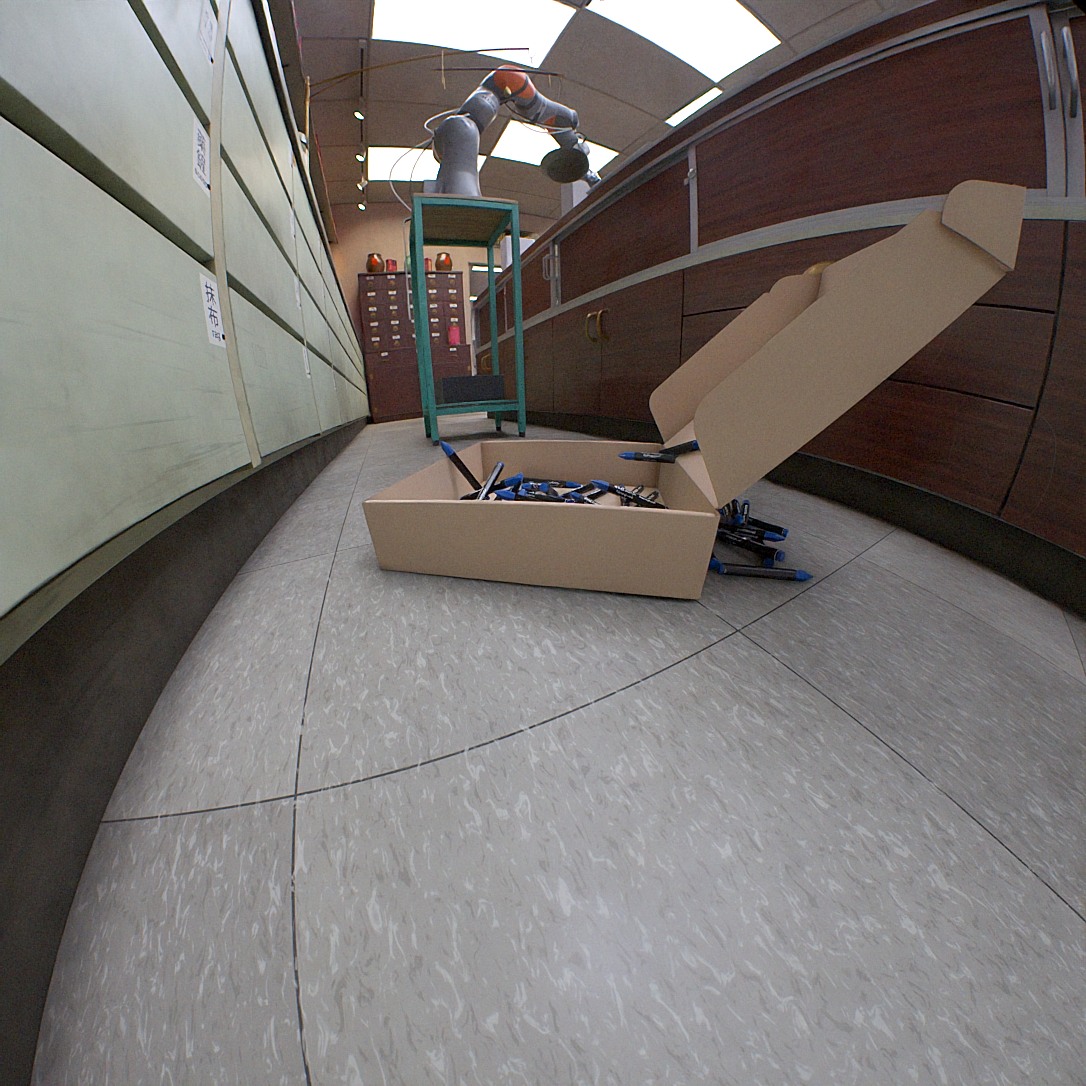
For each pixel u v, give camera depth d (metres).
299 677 0.194
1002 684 0.120
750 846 0.099
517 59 0.916
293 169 0.390
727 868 0.093
